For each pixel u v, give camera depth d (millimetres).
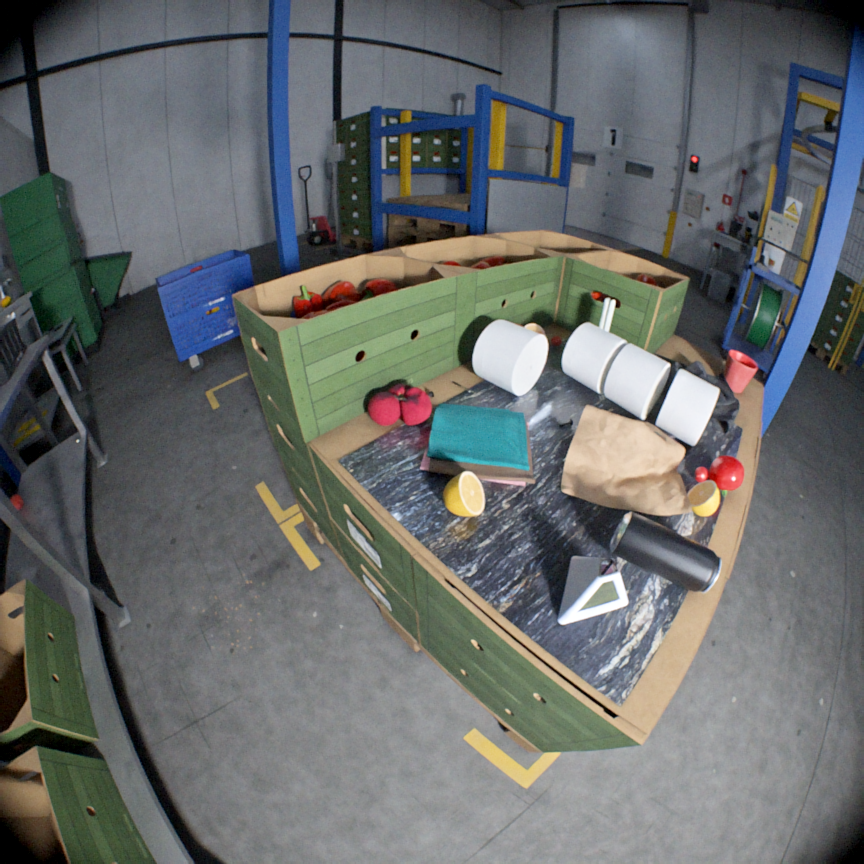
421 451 627
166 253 3967
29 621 374
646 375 634
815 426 1738
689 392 590
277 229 1639
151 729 560
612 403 750
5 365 581
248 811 464
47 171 1758
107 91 1700
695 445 652
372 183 2933
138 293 3825
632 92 4099
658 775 541
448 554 479
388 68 4272
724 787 442
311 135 4418
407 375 740
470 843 465
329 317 543
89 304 2269
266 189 4548
